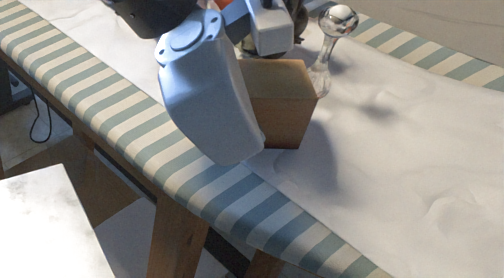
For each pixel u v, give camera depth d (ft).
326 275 1.282
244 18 1.257
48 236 1.631
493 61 2.063
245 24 1.269
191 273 2.083
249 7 1.238
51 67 1.940
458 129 1.510
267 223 1.355
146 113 1.706
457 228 1.278
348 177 1.422
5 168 5.516
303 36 1.908
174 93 1.223
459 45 2.107
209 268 3.272
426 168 1.417
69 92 1.831
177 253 1.868
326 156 1.485
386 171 1.423
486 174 1.389
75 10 2.195
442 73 1.709
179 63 1.274
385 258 1.236
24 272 1.547
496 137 1.477
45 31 2.120
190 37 1.335
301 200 1.387
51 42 2.059
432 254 1.232
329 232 1.315
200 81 1.179
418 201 1.342
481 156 1.433
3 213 1.715
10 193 1.774
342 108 1.620
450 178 1.387
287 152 1.511
